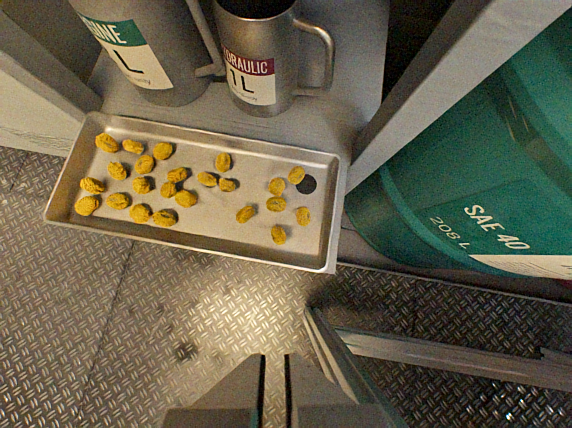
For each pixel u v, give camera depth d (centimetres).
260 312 73.0
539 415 68.7
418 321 73.7
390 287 75.9
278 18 22.1
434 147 34.8
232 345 70.6
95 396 66.6
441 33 16.2
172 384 67.8
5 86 34.1
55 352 68.9
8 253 74.9
